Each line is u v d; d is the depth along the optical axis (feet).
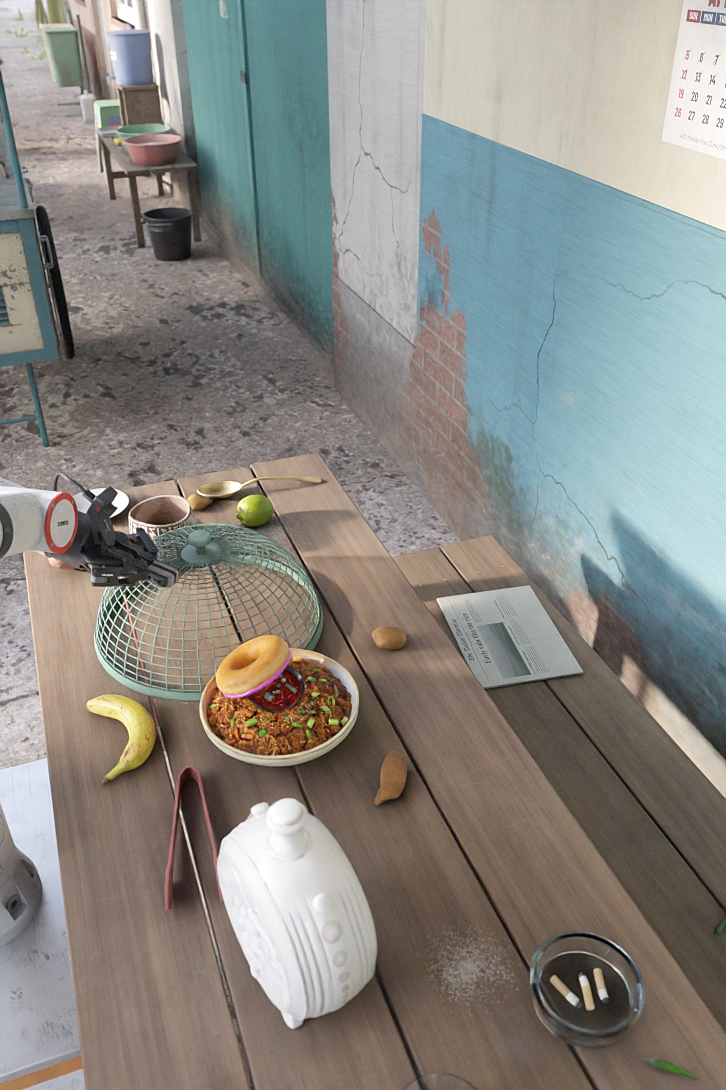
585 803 5.017
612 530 6.969
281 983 2.769
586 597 7.536
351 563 5.193
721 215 5.263
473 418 8.888
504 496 8.591
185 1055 2.934
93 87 34.232
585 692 5.741
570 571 7.699
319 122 12.160
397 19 8.745
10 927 3.747
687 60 5.264
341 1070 2.893
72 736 4.095
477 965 3.182
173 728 4.133
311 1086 2.854
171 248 17.844
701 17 5.098
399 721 4.160
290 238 14.409
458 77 7.849
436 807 3.755
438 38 8.048
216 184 18.803
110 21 26.739
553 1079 2.866
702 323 5.573
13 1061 3.371
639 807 4.992
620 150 6.001
